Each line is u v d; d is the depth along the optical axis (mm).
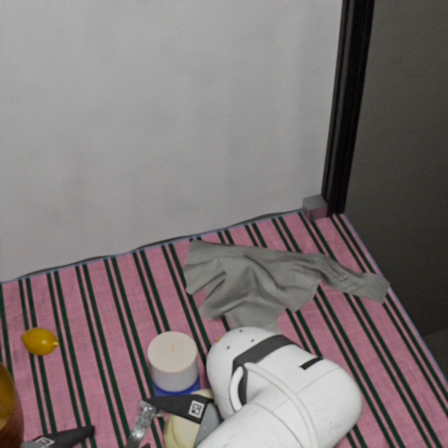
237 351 577
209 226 1253
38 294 1154
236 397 548
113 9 877
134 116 1024
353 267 1188
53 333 1054
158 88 998
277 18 975
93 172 1070
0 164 1001
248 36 983
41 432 956
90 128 1005
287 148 1175
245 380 551
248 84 1050
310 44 1024
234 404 548
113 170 1079
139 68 963
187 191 1171
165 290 1159
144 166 1104
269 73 1048
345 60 1021
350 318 1106
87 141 1022
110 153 1052
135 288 1163
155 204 1174
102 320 1113
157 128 1054
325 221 1274
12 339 1083
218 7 925
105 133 1021
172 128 1062
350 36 981
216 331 1094
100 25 886
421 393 992
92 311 1127
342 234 1248
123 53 935
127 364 1048
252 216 1281
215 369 588
